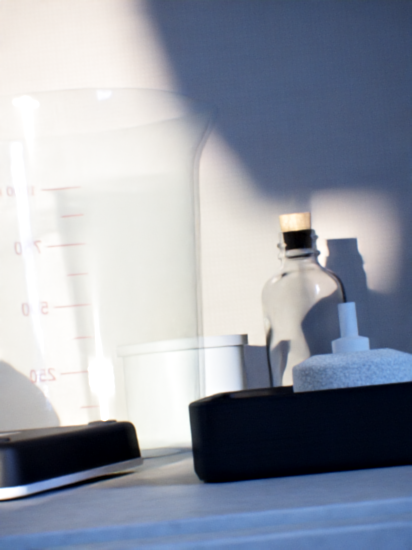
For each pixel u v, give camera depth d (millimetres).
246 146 828
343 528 337
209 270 825
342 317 513
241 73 830
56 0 835
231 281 824
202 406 453
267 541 337
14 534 361
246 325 823
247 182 827
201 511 372
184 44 832
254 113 828
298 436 450
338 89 827
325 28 829
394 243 822
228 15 832
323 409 450
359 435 449
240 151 828
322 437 450
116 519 373
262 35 830
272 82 829
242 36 831
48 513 409
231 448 451
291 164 826
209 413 453
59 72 833
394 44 827
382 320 820
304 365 504
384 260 822
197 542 338
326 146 826
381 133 825
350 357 498
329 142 826
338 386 495
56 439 486
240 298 824
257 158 827
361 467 451
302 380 504
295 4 830
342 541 336
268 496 394
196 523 357
